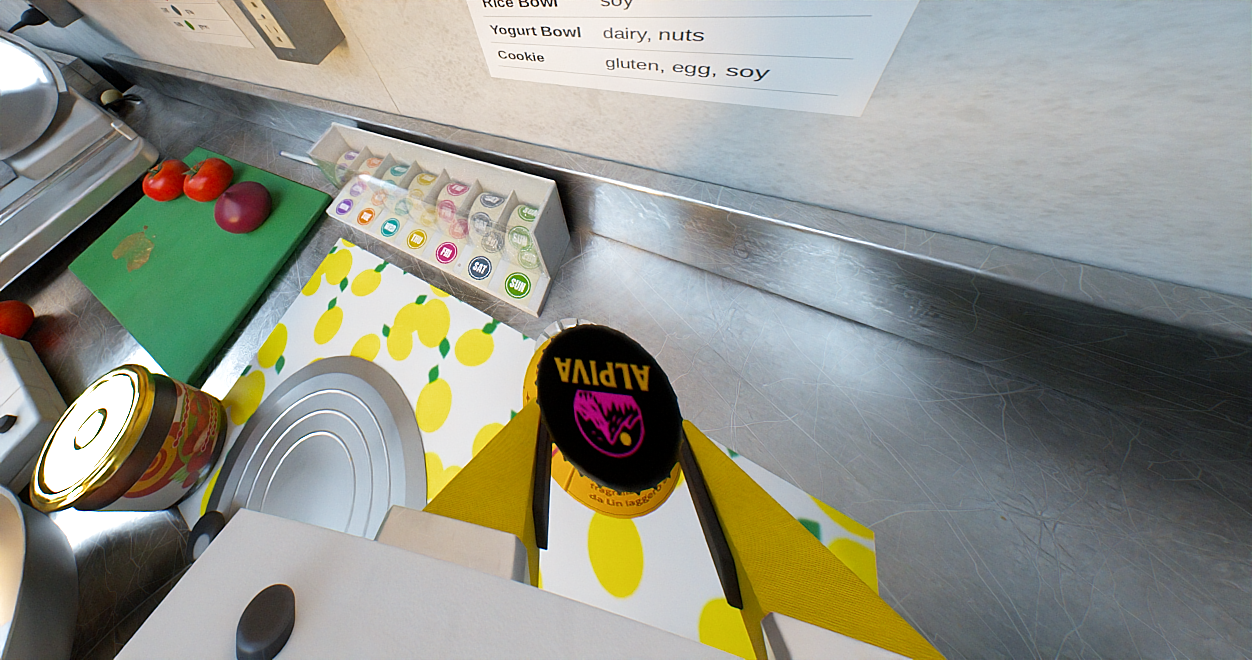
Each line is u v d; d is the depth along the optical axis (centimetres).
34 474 32.5
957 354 27.9
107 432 32.7
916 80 20.0
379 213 50.9
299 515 33.5
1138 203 19.7
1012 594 22.7
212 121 86.0
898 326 28.7
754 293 33.5
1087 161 19.4
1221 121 16.8
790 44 21.3
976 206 22.9
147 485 33.7
